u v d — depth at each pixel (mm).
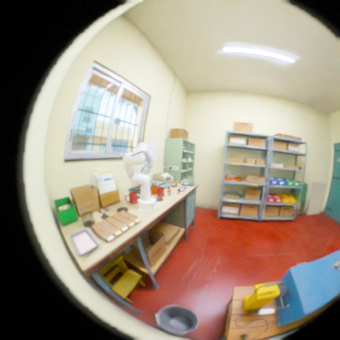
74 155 479
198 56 1303
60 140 295
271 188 2432
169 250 989
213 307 458
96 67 372
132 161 642
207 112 2577
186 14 389
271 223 2019
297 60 820
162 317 214
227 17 440
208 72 1770
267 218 2061
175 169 1899
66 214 251
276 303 228
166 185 1489
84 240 243
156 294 516
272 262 985
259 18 333
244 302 299
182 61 1421
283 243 1325
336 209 1487
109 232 390
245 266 1003
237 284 739
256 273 860
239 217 2174
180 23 547
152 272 638
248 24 499
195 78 1997
